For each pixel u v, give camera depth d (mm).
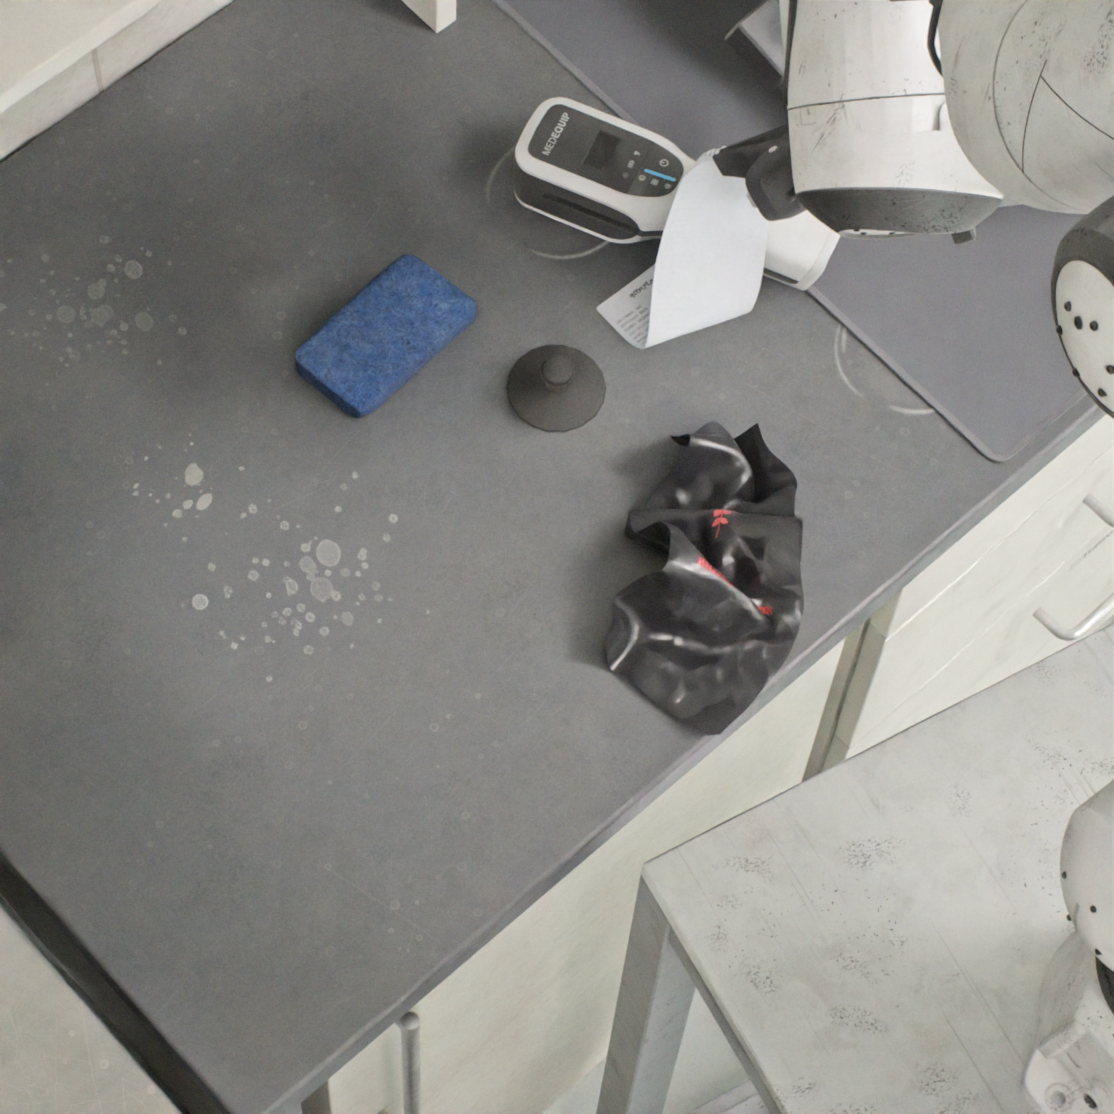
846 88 1528
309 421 1898
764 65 1704
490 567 1857
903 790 1777
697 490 1866
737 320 1941
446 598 1846
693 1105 2629
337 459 1887
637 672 1819
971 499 1888
